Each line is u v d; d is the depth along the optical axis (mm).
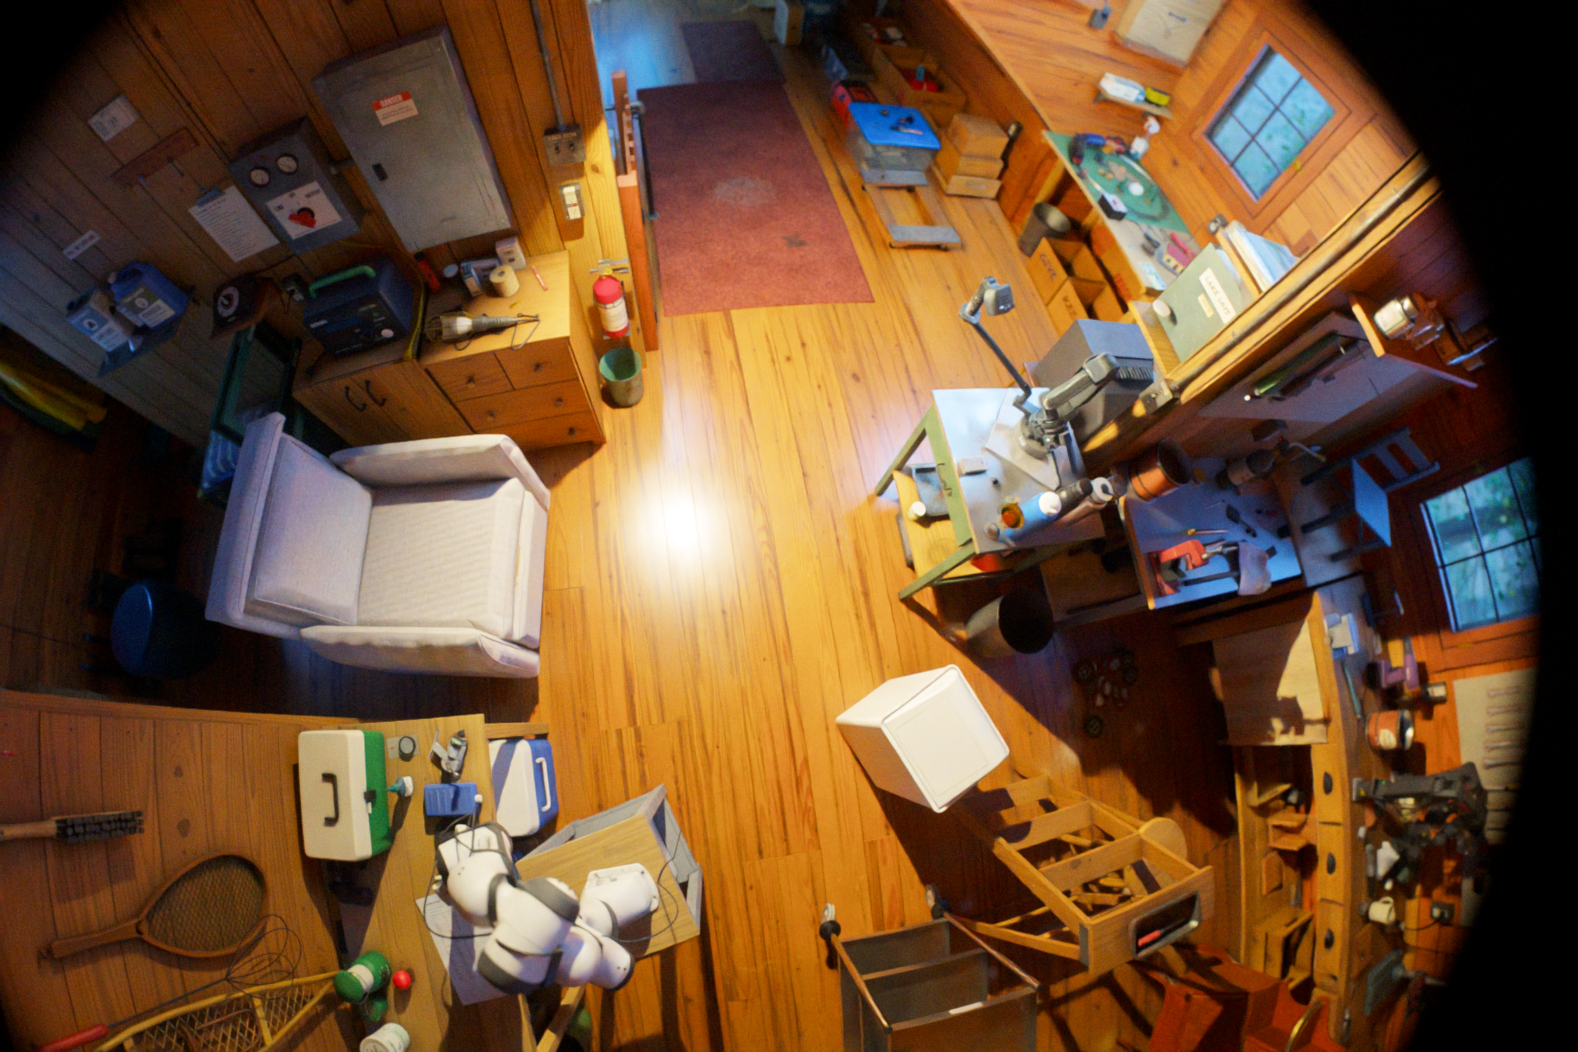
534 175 1396
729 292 2641
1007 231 2824
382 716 2154
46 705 558
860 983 1374
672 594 2279
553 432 2226
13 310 944
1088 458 1570
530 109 1167
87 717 639
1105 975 1845
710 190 2848
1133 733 2116
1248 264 819
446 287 1702
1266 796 1733
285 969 992
